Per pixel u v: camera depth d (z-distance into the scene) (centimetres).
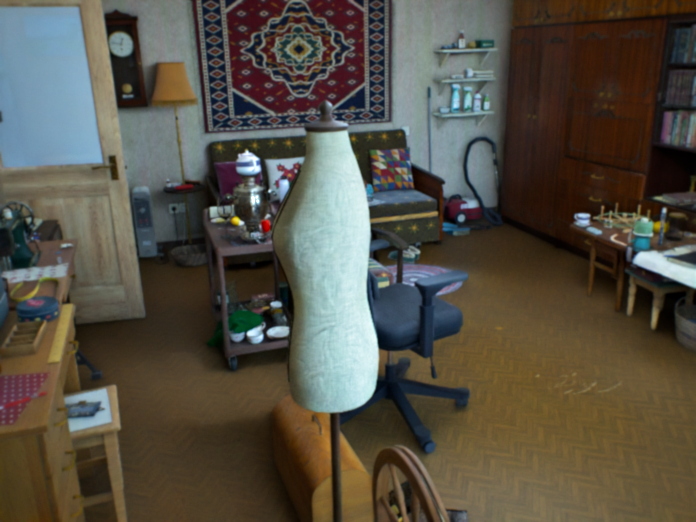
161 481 263.5
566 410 306.4
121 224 402.4
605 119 470.3
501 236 584.2
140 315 422.8
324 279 155.1
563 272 489.0
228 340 342.4
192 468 270.9
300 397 166.4
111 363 364.2
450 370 346.2
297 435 242.4
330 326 159.9
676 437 284.5
